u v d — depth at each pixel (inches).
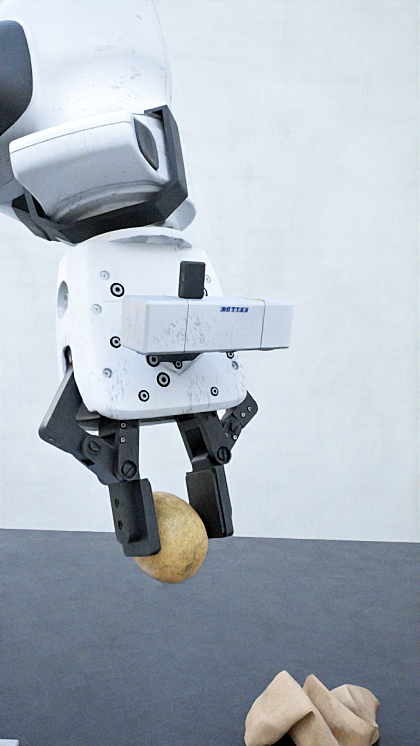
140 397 13.60
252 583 44.31
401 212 91.93
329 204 92.26
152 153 13.72
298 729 25.92
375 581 45.44
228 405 14.93
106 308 13.73
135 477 13.75
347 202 92.15
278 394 93.77
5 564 46.34
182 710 28.99
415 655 34.84
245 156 92.39
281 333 13.63
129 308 12.19
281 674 26.87
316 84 91.56
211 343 12.65
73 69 14.75
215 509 14.73
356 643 35.99
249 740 26.11
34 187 13.26
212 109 92.26
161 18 91.95
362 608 40.76
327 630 37.49
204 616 38.82
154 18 15.84
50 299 94.38
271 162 92.29
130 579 44.29
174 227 15.58
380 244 92.25
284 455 94.14
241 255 93.05
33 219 14.80
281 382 93.67
